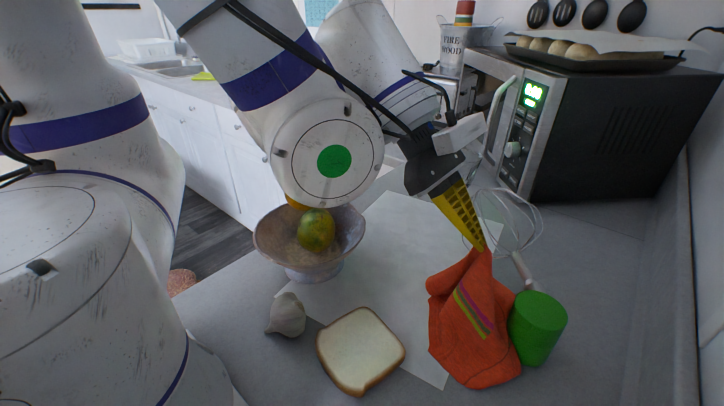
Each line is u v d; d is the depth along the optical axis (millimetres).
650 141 699
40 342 188
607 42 614
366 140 260
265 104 246
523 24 1174
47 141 287
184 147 2296
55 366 199
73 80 296
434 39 1409
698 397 307
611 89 628
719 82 639
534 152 691
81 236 205
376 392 405
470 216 425
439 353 446
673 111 665
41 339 188
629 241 662
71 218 222
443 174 406
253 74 230
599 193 765
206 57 228
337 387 407
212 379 356
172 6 204
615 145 697
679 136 699
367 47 372
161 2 206
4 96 257
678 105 659
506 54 867
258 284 558
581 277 575
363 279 568
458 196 422
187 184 2680
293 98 244
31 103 273
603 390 408
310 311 509
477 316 423
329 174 263
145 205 319
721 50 899
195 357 341
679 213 571
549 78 625
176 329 302
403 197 807
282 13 223
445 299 519
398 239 664
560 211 756
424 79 363
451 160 425
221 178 2083
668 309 416
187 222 2255
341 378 408
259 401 395
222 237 2113
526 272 530
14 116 264
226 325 488
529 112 689
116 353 230
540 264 603
